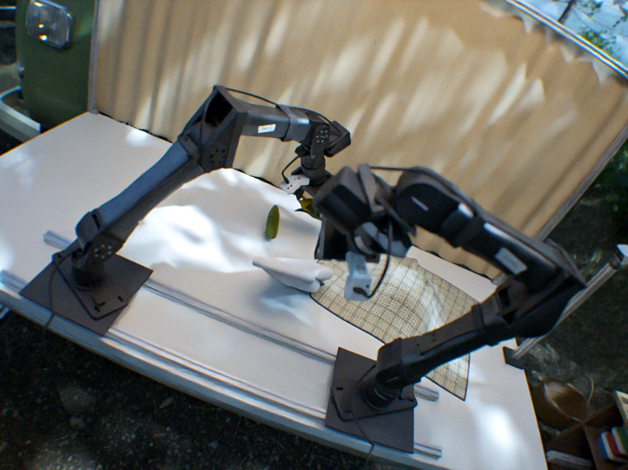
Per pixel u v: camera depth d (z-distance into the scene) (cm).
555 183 107.2
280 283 91.7
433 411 78.8
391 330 93.0
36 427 102.1
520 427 83.3
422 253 126.8
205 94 111.1
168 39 102.4
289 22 95.5
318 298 92.3
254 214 108.7
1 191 78.3
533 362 220.3
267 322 81.3
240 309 81.2
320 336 83.8
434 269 122.1
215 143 61.6
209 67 105.9
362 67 99.5
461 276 125.1
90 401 116.1
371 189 46.7
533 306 48.0
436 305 101.5
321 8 92.3
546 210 113.2
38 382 112.0
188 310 75.9
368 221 47.6
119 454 107.5
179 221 94.7
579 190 103.6
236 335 75.8
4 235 70.3
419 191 44.2
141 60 107.2
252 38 99.2
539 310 47.8
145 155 110.7
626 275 289.3
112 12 99.9
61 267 67.0
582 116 95.1
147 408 122.6
